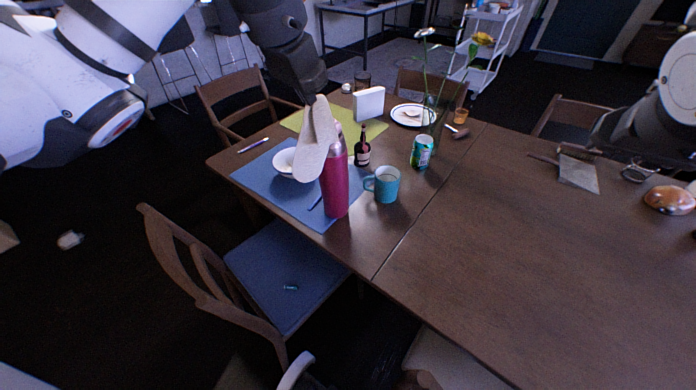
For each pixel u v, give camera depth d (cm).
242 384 107.0
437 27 485.5
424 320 54.9
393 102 127.7
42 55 23.5
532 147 98.9
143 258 150.5
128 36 25.5
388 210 77.0
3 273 144.9
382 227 72.5
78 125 25.8
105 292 136.2
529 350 50.5
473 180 86.0
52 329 123.4
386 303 129.9
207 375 109.4
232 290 108.8
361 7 321.8
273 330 75.1
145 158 220.6
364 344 116.9
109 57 26.2
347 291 134.7
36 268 146.9
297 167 55.4
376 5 330.0
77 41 24.7
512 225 72.3
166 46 233.6
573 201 78.5
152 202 183.0
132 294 135.2
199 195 187.4
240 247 101.7
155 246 58.6
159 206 180.1
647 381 46.7
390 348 115.6
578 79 327.9
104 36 24.9
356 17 437.2
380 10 326.0
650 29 310.0
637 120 26.6
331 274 92.7
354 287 136.2
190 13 278.2
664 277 60.8
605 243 67.7
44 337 120.9
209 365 112.0
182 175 203.8
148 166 212.6
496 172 88.7
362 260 65.1
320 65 37.6
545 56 390.8
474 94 282.3
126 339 119.8
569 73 342.6
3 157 19.7
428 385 38.5
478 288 59.5
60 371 111.2
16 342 119.6
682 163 28.9
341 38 430.6
